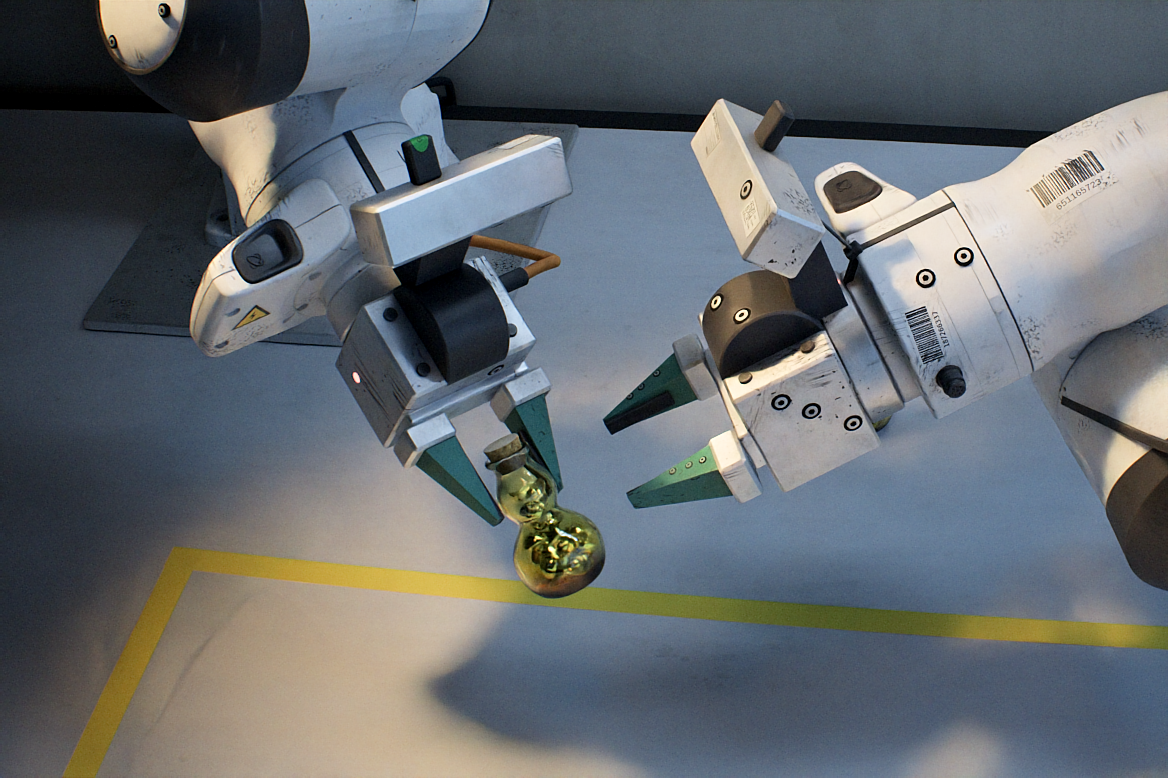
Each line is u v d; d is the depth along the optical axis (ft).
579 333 3.855
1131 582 3.236
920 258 2.577
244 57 2.351
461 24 2.665
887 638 3.130
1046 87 4.653
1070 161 2.594
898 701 3.010
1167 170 2.561
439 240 2.454
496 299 2.652
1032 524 3.366
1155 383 2.630
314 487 3.447
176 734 2.924
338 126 2.699
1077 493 3.435
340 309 2.697
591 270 4.046
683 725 2.967
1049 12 4.540
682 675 3.059
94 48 4.797
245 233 2.605
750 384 2.573
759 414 2.584
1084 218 2.558
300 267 2.612
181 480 3.458
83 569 3.246
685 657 3.094
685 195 4.298
